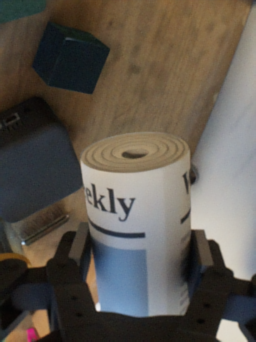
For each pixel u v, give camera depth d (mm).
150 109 524
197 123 575
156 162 162
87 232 182
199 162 592
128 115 512
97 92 478
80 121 485
